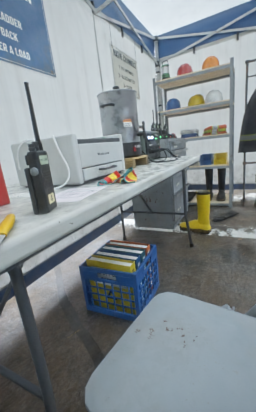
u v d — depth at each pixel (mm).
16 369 931
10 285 731
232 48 2681
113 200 593
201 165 2770
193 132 2726
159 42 3033
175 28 2894
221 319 519
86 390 401
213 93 2533
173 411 355
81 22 1685
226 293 1237
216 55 2776
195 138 2672
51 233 402
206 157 2951
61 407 774
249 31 2571
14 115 1206
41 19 1347
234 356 430
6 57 1155
